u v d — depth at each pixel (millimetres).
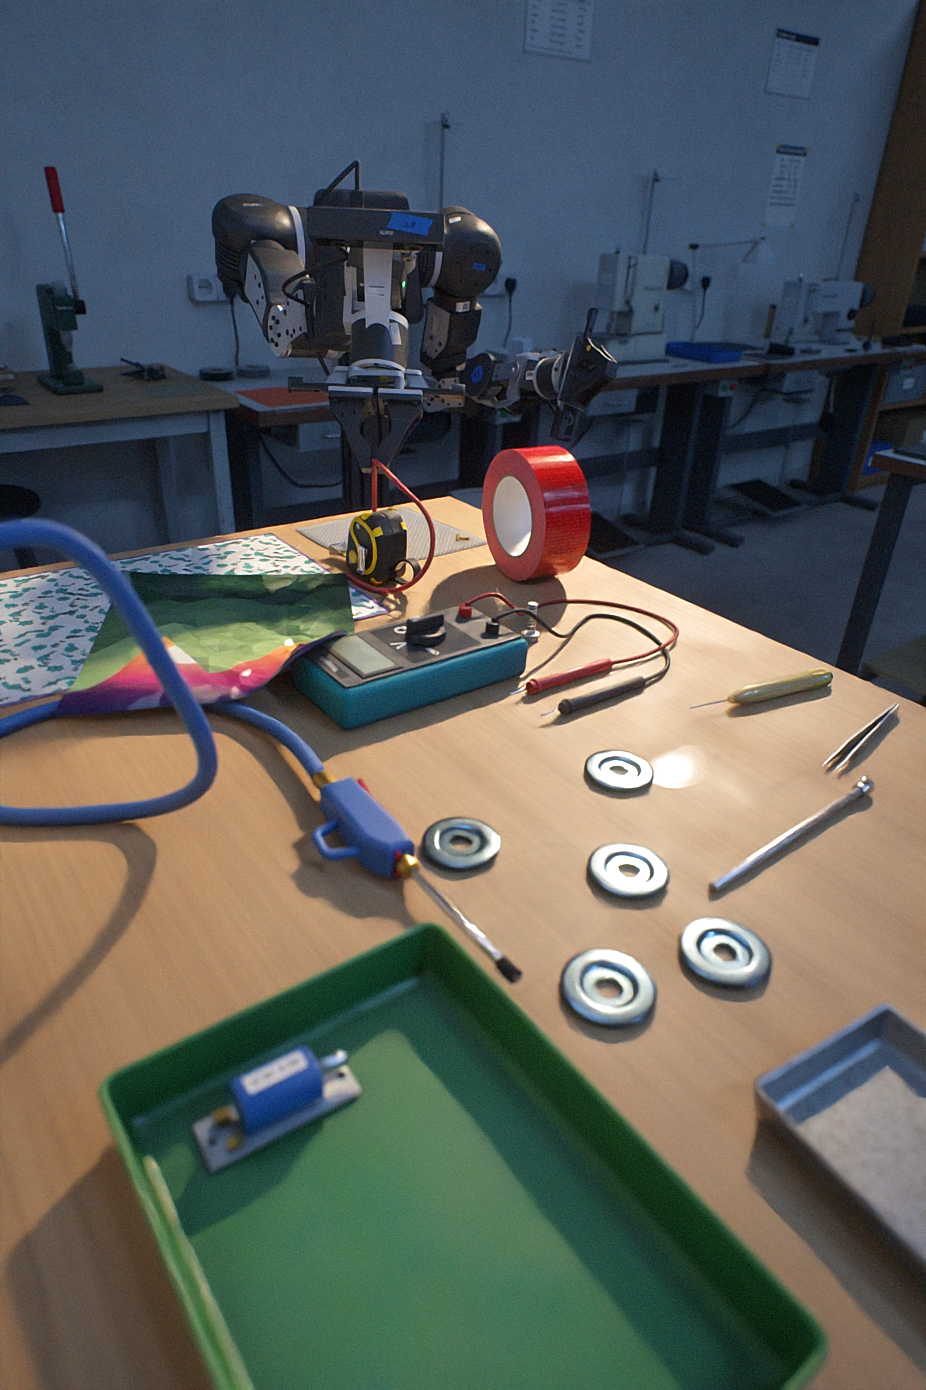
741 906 474
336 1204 321
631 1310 294
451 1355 281
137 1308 292
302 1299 293
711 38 3201
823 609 3170
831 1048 378
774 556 3652
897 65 3832
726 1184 337
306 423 2290
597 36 2929
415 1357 280
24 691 644
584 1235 315
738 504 4300
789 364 3364
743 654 749
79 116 2189
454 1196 326
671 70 3157
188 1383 274
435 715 639
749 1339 287
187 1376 275
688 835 526
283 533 976
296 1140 343
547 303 3268
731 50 3276
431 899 469
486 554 942
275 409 2223
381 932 447
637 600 845
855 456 4315
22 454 2436
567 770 583
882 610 3183
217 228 1117
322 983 383
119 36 2168
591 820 536
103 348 2444
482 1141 345
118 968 419
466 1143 344
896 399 4437
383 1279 300
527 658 726
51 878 472
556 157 3031
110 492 2620
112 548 2695
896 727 650
